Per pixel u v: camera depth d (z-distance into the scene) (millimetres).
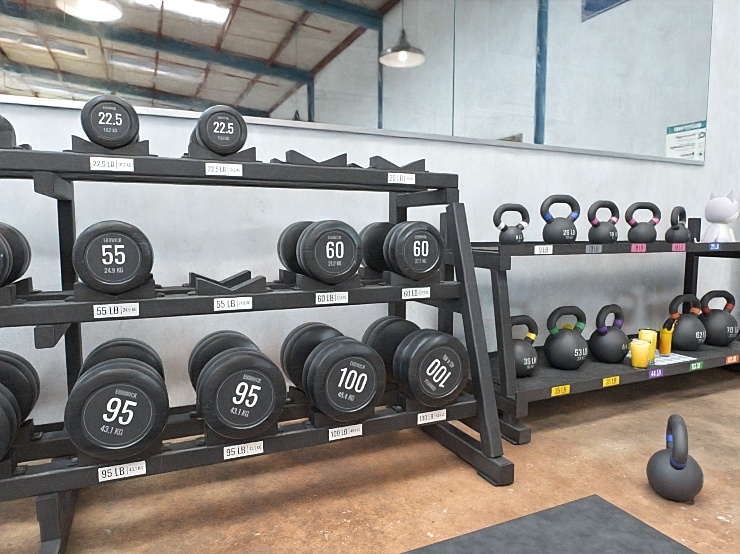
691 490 1314
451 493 1396
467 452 1568
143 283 1218
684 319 2362
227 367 1152
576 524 1237
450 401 1425
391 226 1666
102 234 1126
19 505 1319
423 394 1381
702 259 2969
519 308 2411
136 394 1077
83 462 1082
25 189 1543
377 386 1318
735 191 3048
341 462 1581
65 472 1068
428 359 1379
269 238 1876
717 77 2882
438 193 1665
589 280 2590
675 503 1341
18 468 1052
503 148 2287
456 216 1588
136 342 1322
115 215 1654
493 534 1198
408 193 1854
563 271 2509
